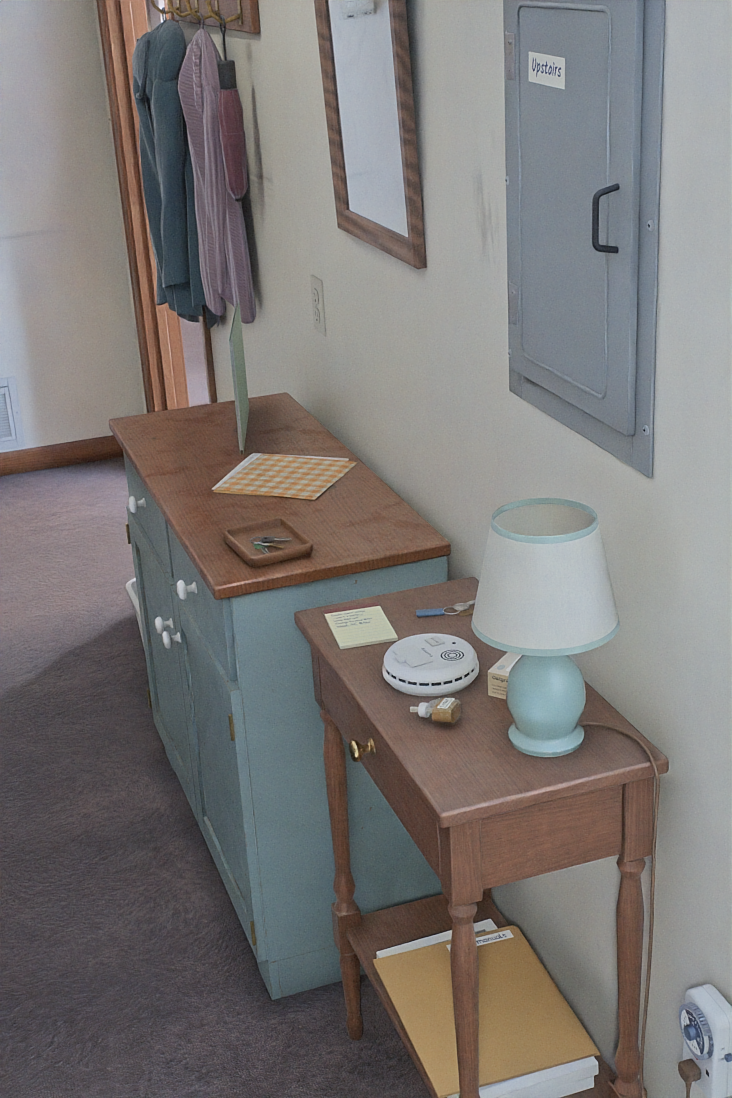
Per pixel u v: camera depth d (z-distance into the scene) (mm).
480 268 2107
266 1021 2533
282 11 2809
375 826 2523
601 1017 2179
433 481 2464
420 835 1827
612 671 1925
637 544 1792
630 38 1565
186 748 2919
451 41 2063
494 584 1690
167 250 3657
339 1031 2500
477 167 2053
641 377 1696
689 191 1537
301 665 2359
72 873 2970
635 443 1738
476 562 2337
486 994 2151
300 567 2293
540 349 1921
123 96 4701
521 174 1882
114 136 4788
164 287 3730
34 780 3310
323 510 2514
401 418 2565
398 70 2190
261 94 3057
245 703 2350
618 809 1790
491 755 1784
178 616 2710
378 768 1961
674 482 1677
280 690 2363
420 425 2476
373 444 2748
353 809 2495
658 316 1644
